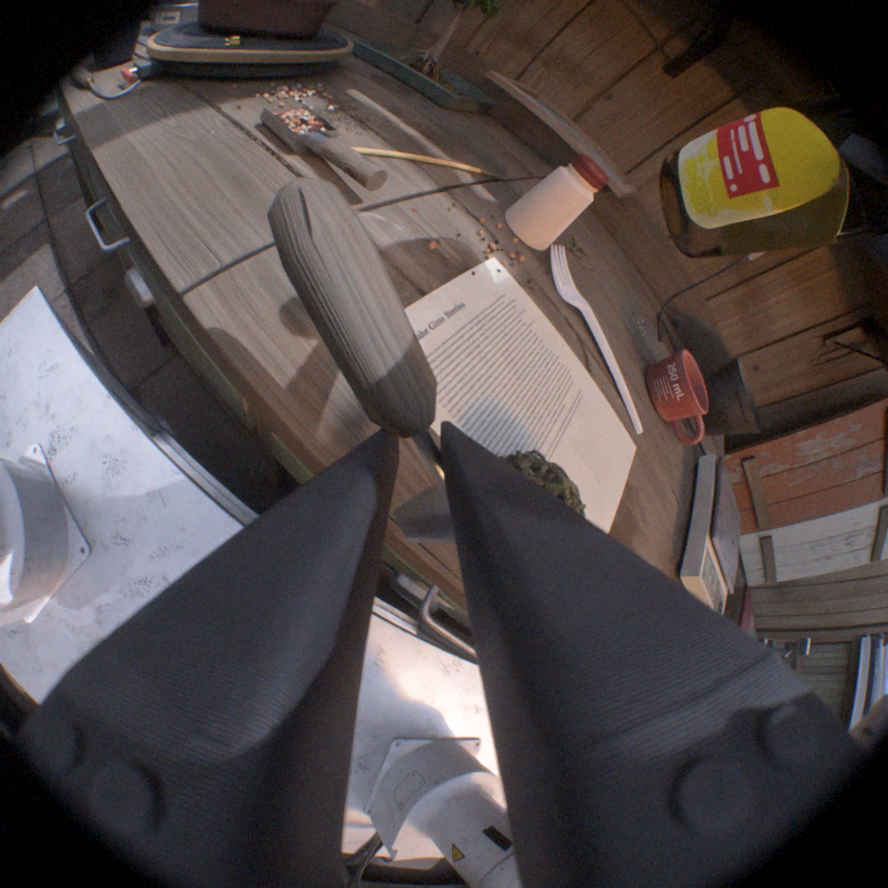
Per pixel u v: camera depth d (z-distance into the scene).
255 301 0.145
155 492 0.209
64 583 0.135
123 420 0.201
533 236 0.276
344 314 0.070
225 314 0.135
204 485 0.647
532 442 0.219
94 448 0.181
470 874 0.101
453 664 0.310
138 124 0.101
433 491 0.137
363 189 0.200
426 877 0.596
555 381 0.249
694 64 0.159
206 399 0.811
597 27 0.187
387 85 0.275
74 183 0.488
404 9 0.258
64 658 0.111
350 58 0.262
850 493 0.351
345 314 0.070
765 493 0.527
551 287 0.289
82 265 0.575
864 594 0.402
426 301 0.201
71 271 0.547
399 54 0.315
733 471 0.560
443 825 0.157
